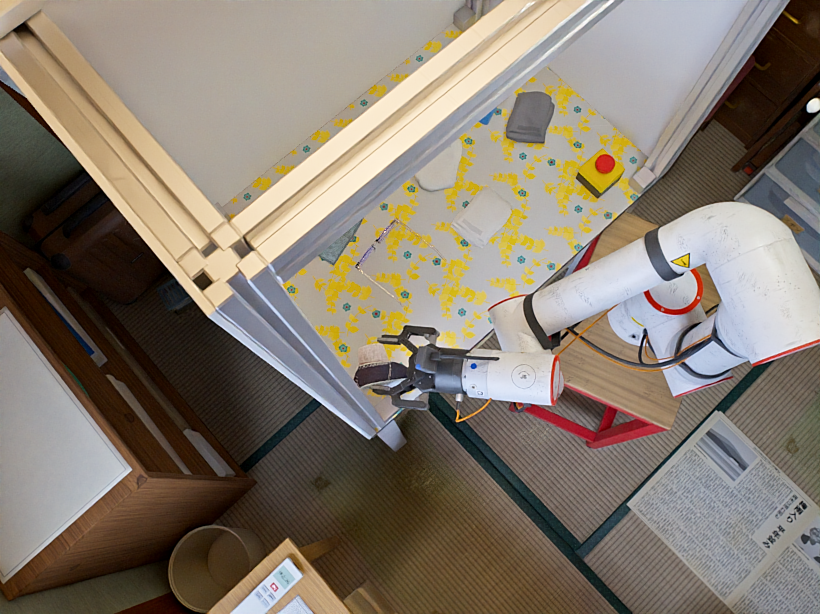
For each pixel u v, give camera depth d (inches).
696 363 46.76
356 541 83.69
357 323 56.10
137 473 52.58
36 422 53.91
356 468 85.93
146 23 38.56
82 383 66.00
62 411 54.05
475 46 17.21
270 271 16.29
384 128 17.01
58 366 55.02
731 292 36.14
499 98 18.14
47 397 54.39
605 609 80.56
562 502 83.92
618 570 81.61
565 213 57.82
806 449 84.27
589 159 56.72
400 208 58.54
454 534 83.44
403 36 58.89
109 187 16.61
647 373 58.39
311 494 85.34
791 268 34.65
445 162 58.18
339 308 56.49
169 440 74.66
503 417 86.86
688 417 85.91
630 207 63.11
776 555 81.12
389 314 56.18
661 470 84.20
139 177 17.04
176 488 61.09
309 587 55.89
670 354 50.02
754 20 38.75
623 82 54.36
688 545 81.84
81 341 72.81
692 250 38.09
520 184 58.66
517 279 56.51
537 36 17.21
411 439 86.58
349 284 56.98
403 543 83.41
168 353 90.72
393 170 16.82
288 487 85.67
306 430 87.40
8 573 51.03
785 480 83.27
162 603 72.18
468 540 83.20
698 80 45.20
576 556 82.20
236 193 59.20
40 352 55.37
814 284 34.88
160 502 60.74
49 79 17.48
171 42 40.96
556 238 57.28
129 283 86.33
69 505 52.15
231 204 59.27
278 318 20.06
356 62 56.84
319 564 83.17
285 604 55.62
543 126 58.91
